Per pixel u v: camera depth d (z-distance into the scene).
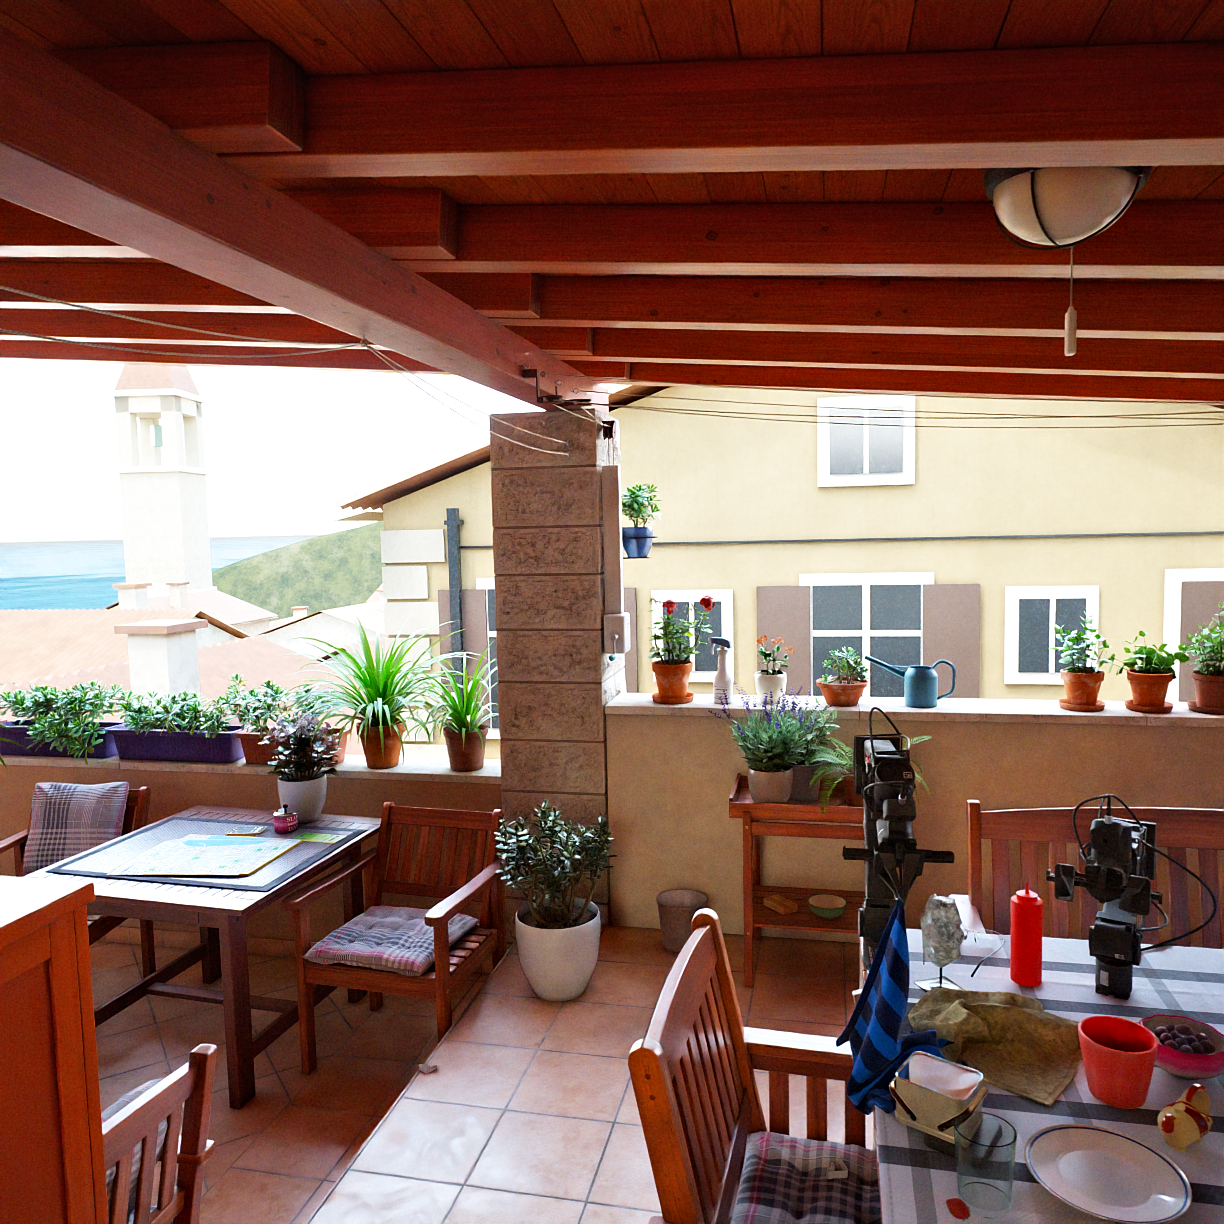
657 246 2.000
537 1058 2.992
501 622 3.958
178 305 2.835
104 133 1.285
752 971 3.409
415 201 1.988
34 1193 1.024
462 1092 2.821
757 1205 1.638
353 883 3.915
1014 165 1.352
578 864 3.438
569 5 1.224
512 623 3.945
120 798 4.157
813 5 1.189
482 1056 3.011
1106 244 1.816
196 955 4.071
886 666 3.772
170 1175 1.971
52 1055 1.048
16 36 1.146
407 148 1.454
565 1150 2.548
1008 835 2.536
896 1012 1.457
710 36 1.282
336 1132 3.102
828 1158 1.745
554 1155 2.529
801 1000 3.316
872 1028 1.471
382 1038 3.670
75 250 2.219
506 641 3.954
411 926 3.506
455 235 2.067
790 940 3.793
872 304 2.507
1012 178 1.558
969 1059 1.515
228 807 4.224
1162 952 1.908
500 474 3.903
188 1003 3.979
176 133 1.428
